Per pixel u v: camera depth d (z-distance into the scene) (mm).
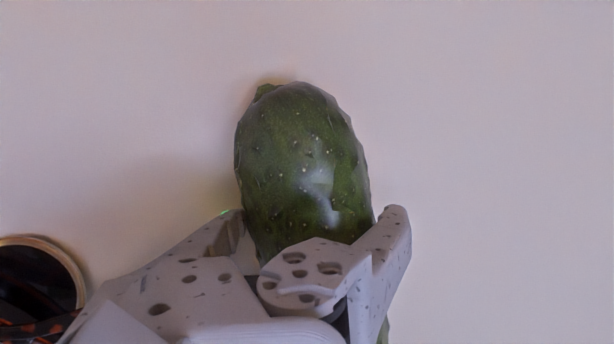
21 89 164
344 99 194
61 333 172
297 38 186
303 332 83
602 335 248
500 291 227
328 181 147
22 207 170
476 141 213
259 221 160
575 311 241
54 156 170
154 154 179
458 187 214
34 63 164
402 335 217
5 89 163
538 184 224
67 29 166
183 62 177
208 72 180
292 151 145
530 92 216
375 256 130
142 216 181
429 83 203
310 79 190
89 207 175
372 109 198
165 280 101
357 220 154
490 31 207
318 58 189
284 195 148
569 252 235
